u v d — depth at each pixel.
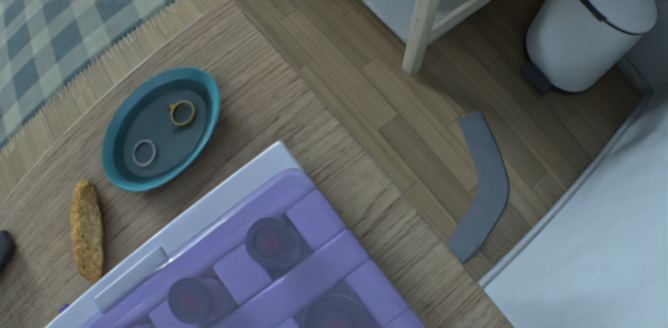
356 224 0.327
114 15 1.238
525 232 1.066
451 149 1.120
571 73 1.043
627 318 0.341
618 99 1.154
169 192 0.334
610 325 0.361
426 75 1.170
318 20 1.215
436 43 1.194
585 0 0.797
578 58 0.973
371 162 0.338
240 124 0.347
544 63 1.097
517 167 1.107
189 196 0.333
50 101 1.175
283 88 0.353
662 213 0.456
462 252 1.052
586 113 1.143
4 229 0.326
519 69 1.175
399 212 0.329
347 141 0.342
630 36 0.809
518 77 1.169
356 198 0.332
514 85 1.163
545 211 1.078
